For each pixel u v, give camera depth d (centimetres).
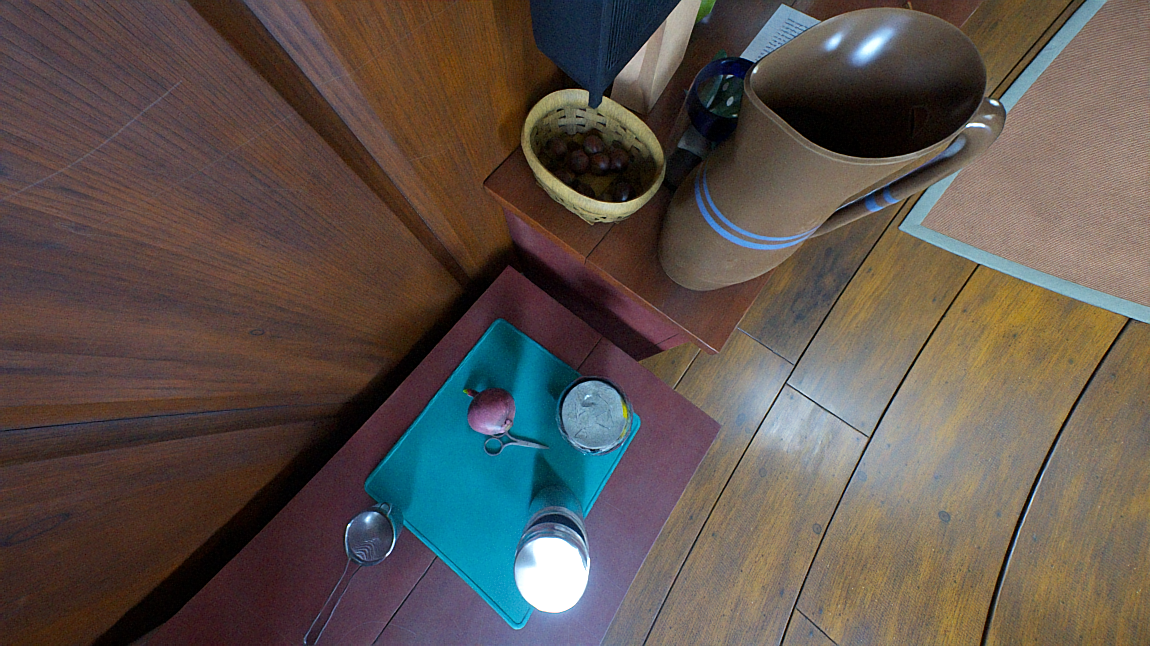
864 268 118.5
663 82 42.4
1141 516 100.5
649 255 37.8
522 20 31.1
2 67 15.2
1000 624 93.2
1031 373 109.4
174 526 37.2
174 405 28.1
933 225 122.2
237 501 42.3
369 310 38.0
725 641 89.4
